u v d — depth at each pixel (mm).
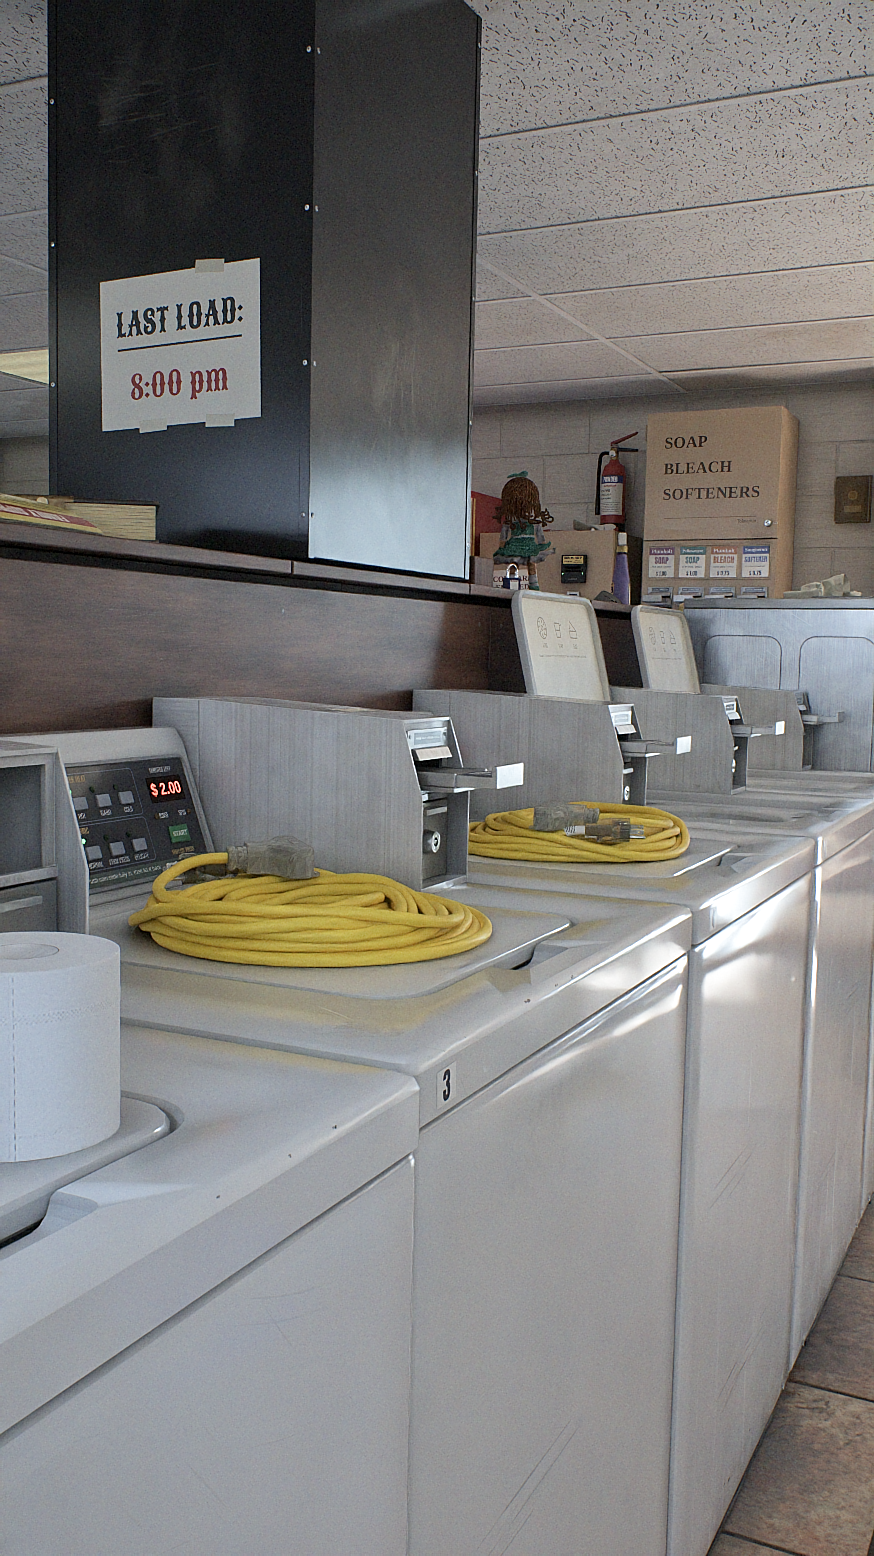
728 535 5241
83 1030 730
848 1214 2674
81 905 1004
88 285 2083
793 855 1989
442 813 1626
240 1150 743
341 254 1980
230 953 1179
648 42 2420
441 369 2287
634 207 3319
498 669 2646
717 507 5251
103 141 2052
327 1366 799
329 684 2079
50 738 1455
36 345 4982
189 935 1207
